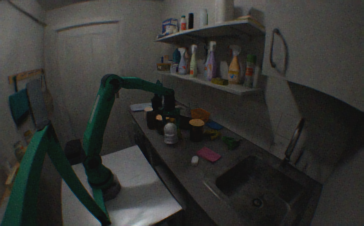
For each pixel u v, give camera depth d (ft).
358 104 0.511
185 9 3.755
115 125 6.279
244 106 2.976
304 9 0.712
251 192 2.304
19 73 1.473
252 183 2.513
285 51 1.123
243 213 1.444
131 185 2.050
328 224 0.528
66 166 0.746
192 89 4.560
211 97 3.868
